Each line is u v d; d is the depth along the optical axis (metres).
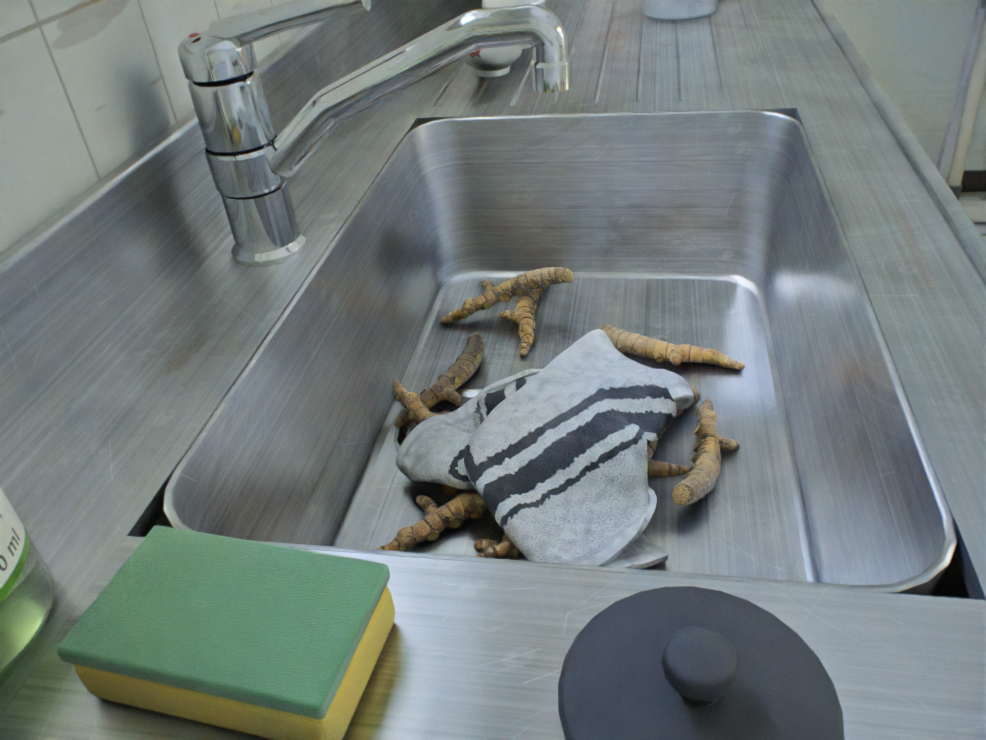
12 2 0.425
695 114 0.765
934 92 2.238
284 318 0.523
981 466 0.366
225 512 0.449
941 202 0.568
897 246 0.531
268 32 0.500
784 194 0.751
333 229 0.621
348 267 0.627
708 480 0.579
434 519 0.580
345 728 0.282
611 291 0.841
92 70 0.487
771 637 0.298
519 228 0.857
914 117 2.285
